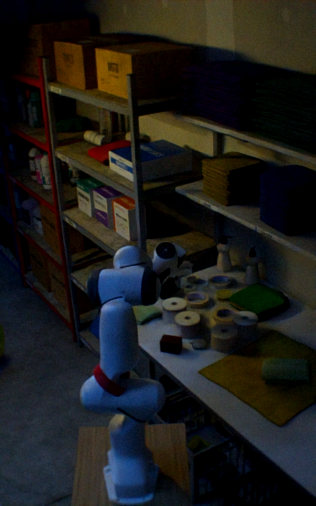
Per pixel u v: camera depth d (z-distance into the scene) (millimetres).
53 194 3384
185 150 2714
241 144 2554
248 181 2327
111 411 1697
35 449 2969
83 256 3729
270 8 2139
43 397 3352
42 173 3670
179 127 2923
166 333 2358
